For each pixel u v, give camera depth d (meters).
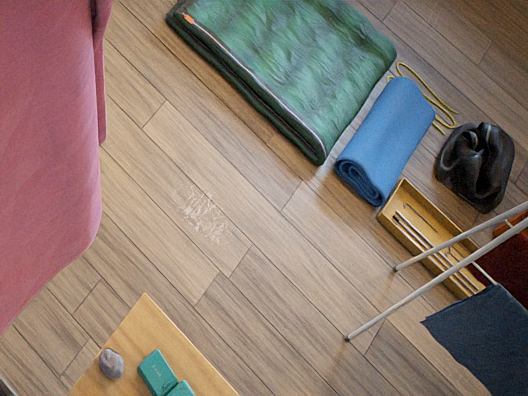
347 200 1.976
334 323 1.834
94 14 0.445
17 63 0.389
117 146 1.948
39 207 0.593
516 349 1.374
